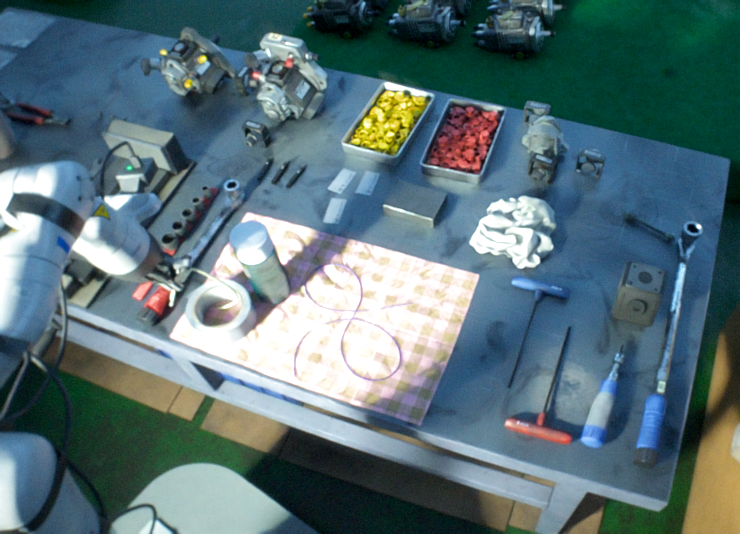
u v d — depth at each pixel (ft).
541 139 4.361
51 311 2.112
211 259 4.091
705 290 3.924
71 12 8.726
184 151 4.648
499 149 4.620
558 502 3.825
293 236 4.190
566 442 3.341
